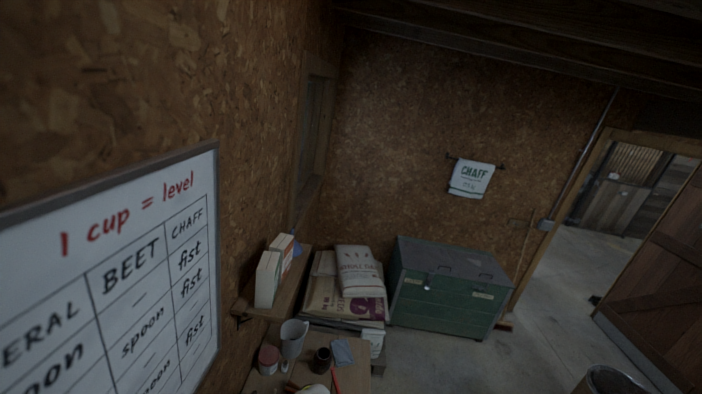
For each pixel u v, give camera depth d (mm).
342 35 2002
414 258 2396
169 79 389
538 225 2641
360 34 2073
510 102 2231
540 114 2261
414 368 2203
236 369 992
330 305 2111
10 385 250
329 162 2476
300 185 1949
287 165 1150
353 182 2545
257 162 796
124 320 376
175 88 404
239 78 591
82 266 298
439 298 2373
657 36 1061
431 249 2598
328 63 1545
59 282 276
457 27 1409
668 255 2594
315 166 2338
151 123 372
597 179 5623
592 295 3532
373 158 2449
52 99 250
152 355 454
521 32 1409
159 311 450
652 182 5626
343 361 1284
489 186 2521
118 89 313
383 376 2090
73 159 279
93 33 274
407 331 2533
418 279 2298
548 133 2319
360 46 2105
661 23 1044
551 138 2334
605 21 1047
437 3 1041
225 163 604
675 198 2660
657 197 5856
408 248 2532
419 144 2388
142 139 362
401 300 2393
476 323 2472
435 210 2633
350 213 2673
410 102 2254
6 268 230
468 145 2379
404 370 2170
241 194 726
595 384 1644
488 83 2181
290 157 1174
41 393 280
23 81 227
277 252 857
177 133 428
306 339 1375
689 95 1864
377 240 2785
